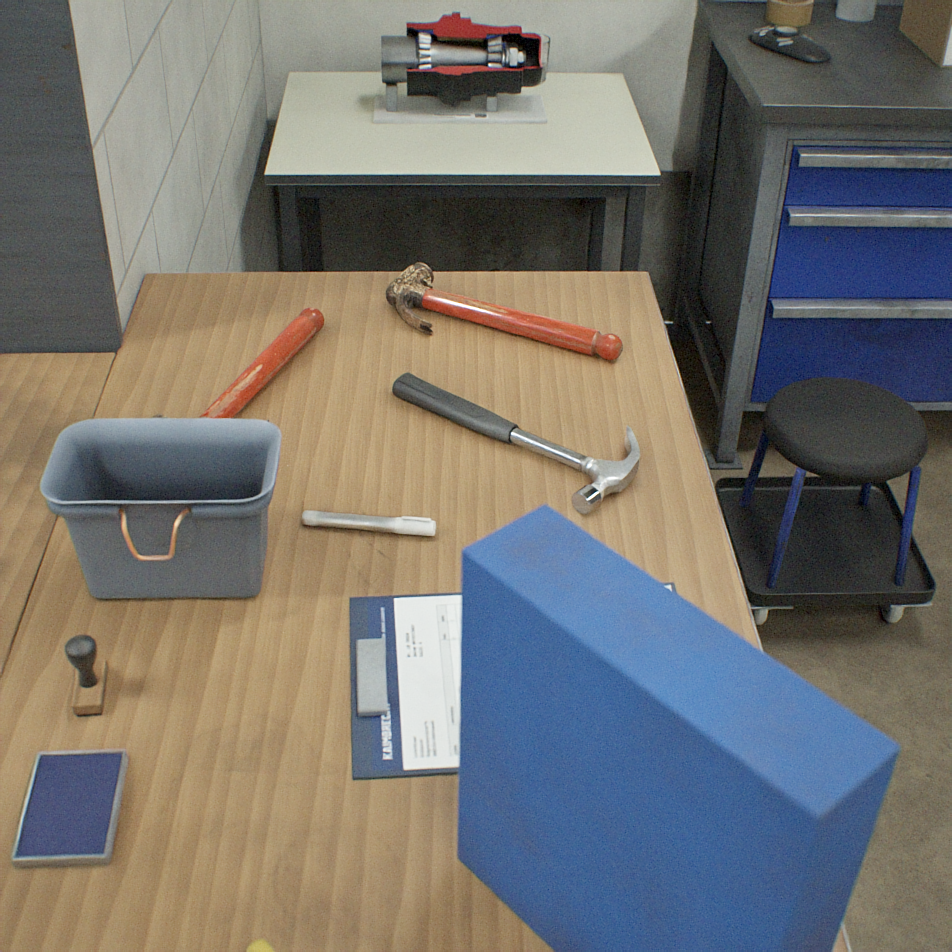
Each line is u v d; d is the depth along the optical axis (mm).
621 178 2587
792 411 2456
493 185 2619
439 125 2773
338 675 1159
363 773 1065
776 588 2521
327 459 1424
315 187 2608
